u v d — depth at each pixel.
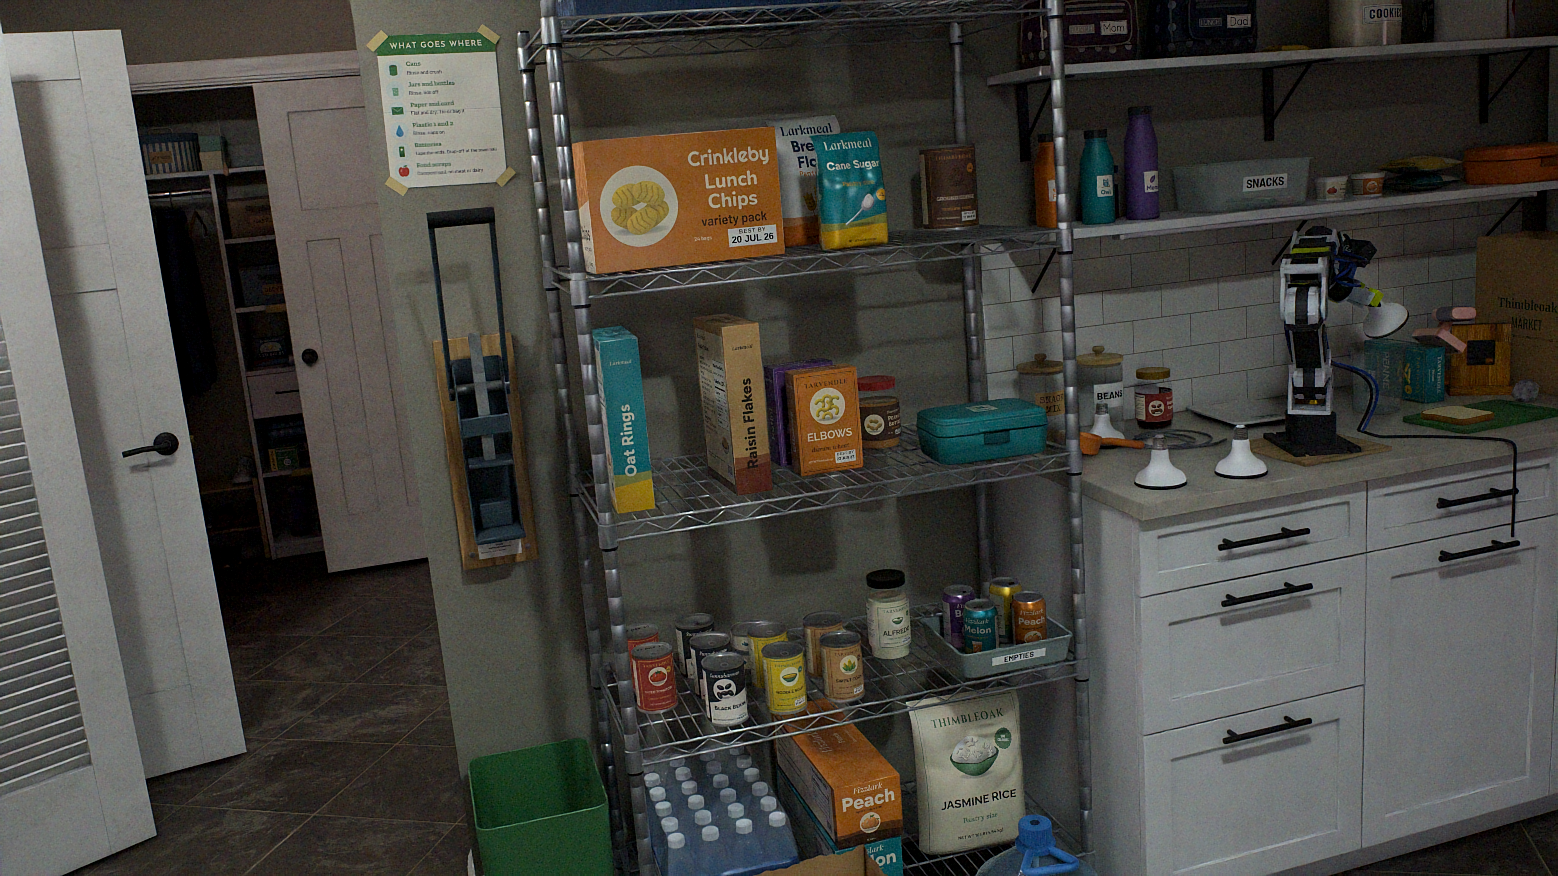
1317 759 2.477
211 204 5.754
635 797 2.226
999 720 2.551
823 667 2.345
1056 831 2.617
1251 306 2.944
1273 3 2.842
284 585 5.320
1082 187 2.619
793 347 2.659
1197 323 2.911
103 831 3.112
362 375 5.274
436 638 4.530
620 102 2.478
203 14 4.882
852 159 2.234
